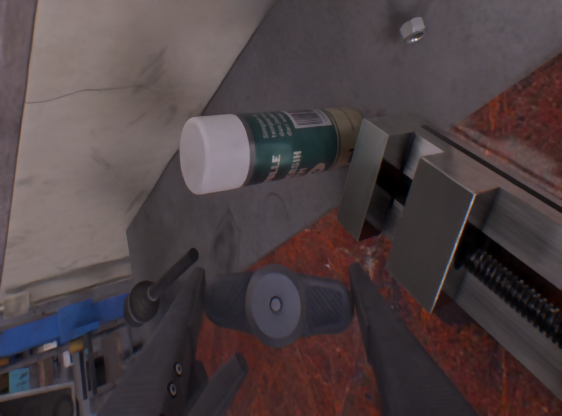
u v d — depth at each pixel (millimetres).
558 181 341
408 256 363
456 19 414
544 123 349
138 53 661
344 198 425
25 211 981
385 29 485
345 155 485
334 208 557
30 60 592
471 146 400
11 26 528
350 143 485
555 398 345
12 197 909
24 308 1534
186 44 686
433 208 342
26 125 709
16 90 629
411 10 456
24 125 707
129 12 582
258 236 708
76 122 756
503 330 334
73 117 740
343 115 496
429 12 438
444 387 119
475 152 389
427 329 441
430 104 438
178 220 987
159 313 1097
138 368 138
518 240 324
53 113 709
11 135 717
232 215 779
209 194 854
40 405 240
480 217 335
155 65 702
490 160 380
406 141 398
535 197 343
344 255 539
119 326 1484
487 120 387
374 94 499
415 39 446
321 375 578
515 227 325
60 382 2039
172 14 616
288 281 160
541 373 312
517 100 366
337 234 549
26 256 1231
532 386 359
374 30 498
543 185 350
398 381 123
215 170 383
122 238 1426
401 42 467
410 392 119
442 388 119
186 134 414
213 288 176
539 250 312
